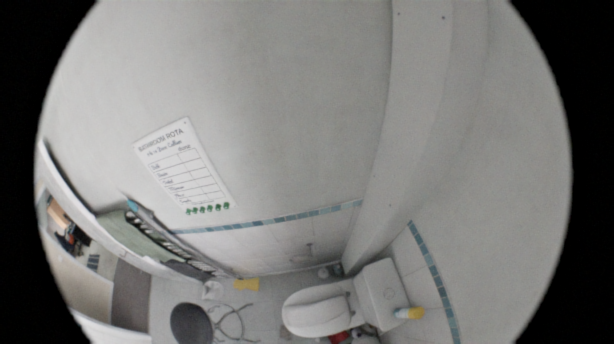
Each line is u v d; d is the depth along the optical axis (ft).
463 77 0.509
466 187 0.911
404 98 0.945
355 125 1.322
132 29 0.311
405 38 0.670
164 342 1.978
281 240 2.634
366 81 1.045
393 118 1.154
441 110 0.675
